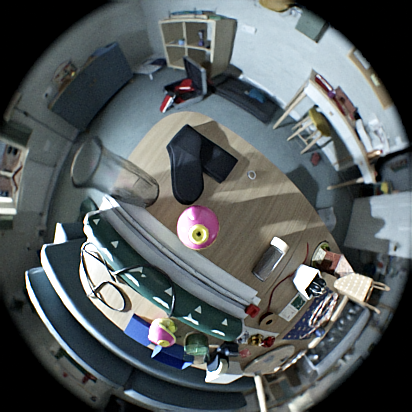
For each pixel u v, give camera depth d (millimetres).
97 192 1052
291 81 670
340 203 1035
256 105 1010
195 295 288
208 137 308
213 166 296
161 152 307
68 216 1046
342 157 836
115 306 292
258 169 304
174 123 310
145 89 1096
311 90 394
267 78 843
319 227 297
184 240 224
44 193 862
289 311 286
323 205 1036
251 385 216
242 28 332
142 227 285
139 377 186
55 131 605
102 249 224
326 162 1054
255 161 305
